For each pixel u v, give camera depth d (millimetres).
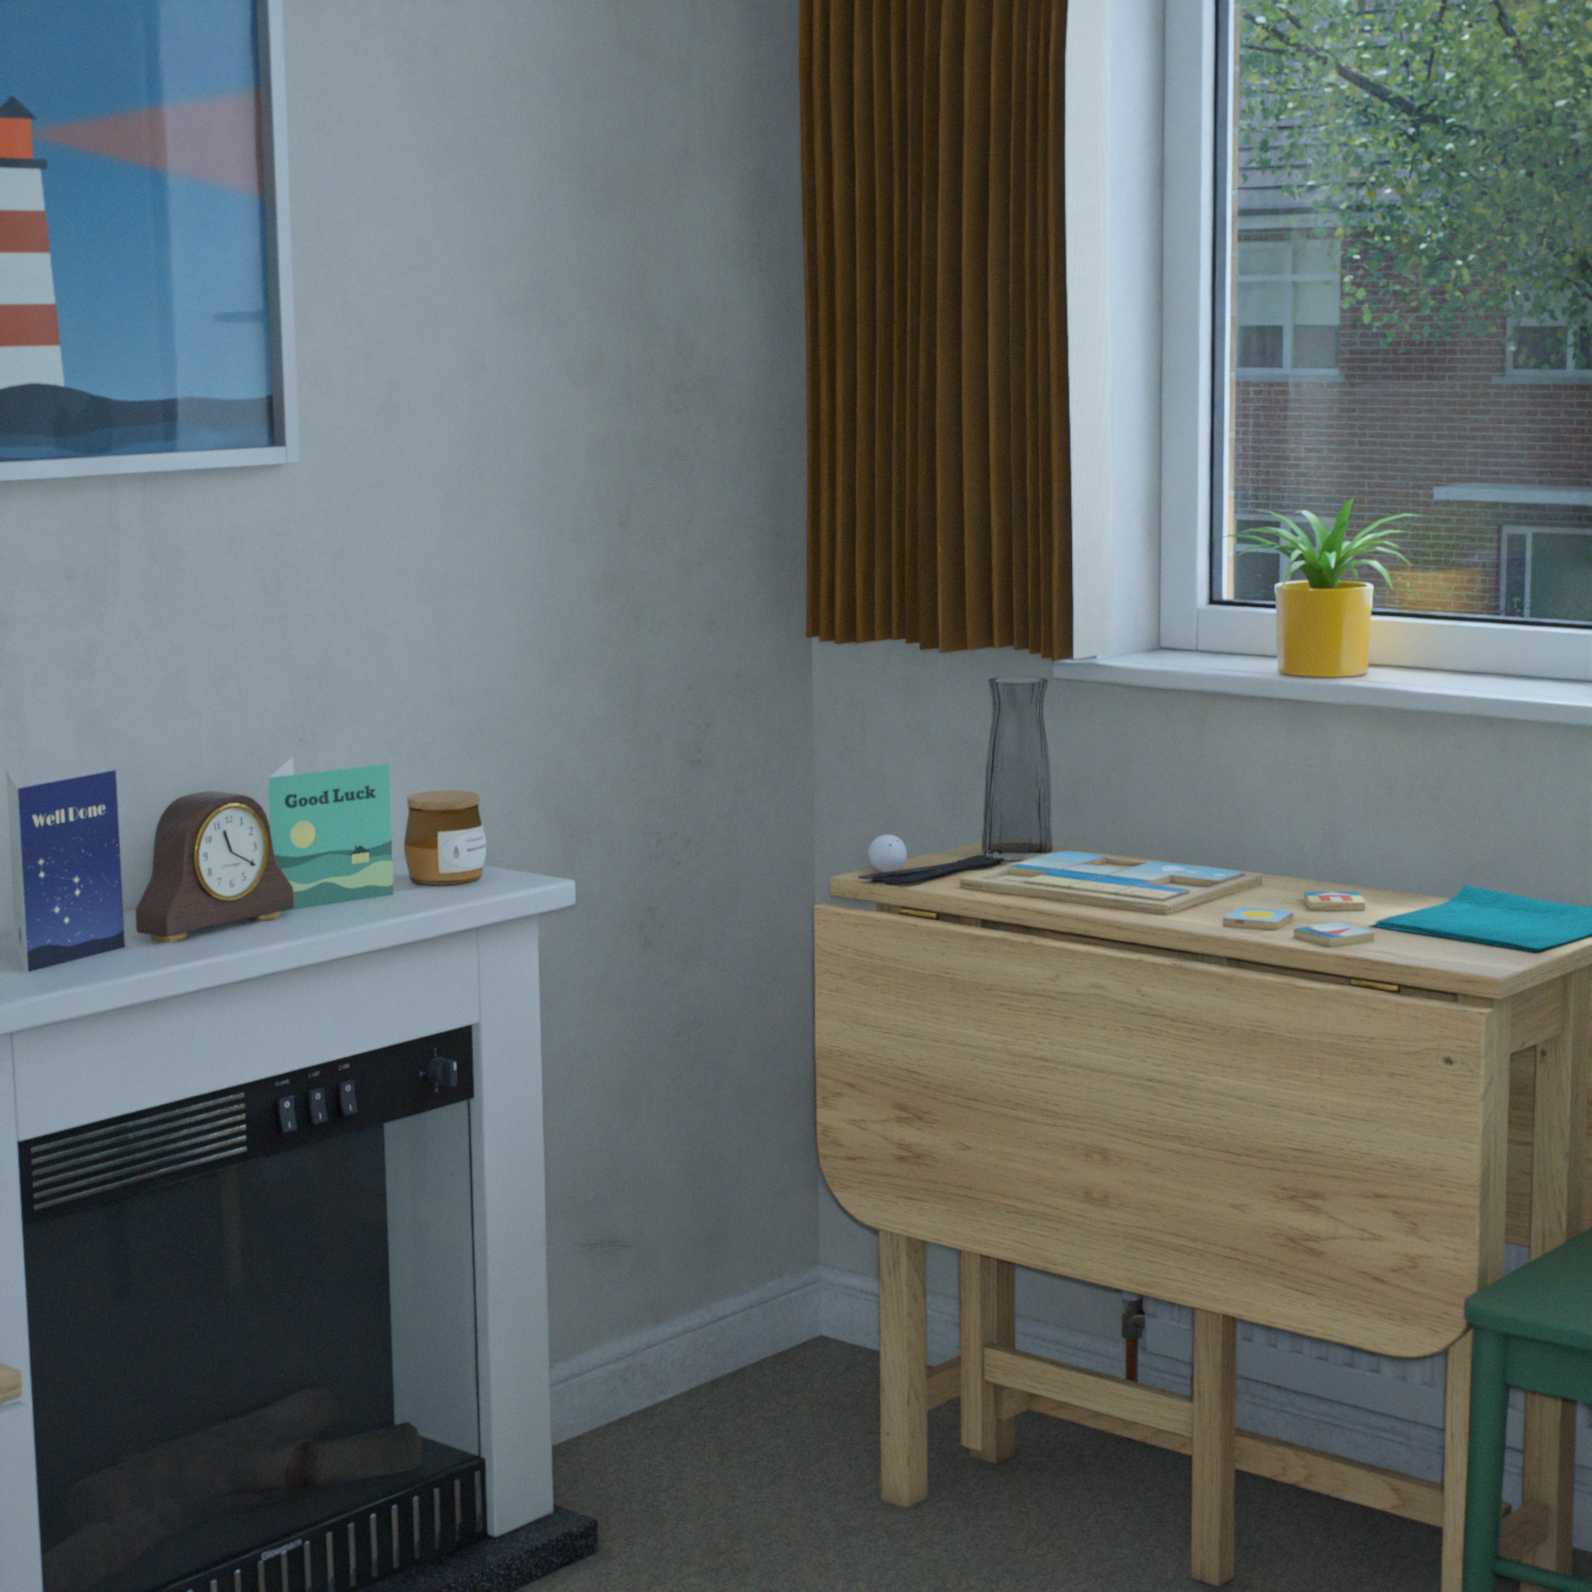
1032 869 3259
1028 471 3454
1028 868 3262
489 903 3107
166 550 3068
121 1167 2831
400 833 3352
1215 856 3497
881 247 3564
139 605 3049
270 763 3200
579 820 3569
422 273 3295
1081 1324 3721
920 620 3559
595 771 3581
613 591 3574
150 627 3062
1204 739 3485
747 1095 3855
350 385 3232
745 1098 3852
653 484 3609
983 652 3682
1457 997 2858
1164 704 3516
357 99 3201
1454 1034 2782
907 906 3236
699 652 3701
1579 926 2966
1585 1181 3081
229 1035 2899
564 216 3451
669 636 3657
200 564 3103
